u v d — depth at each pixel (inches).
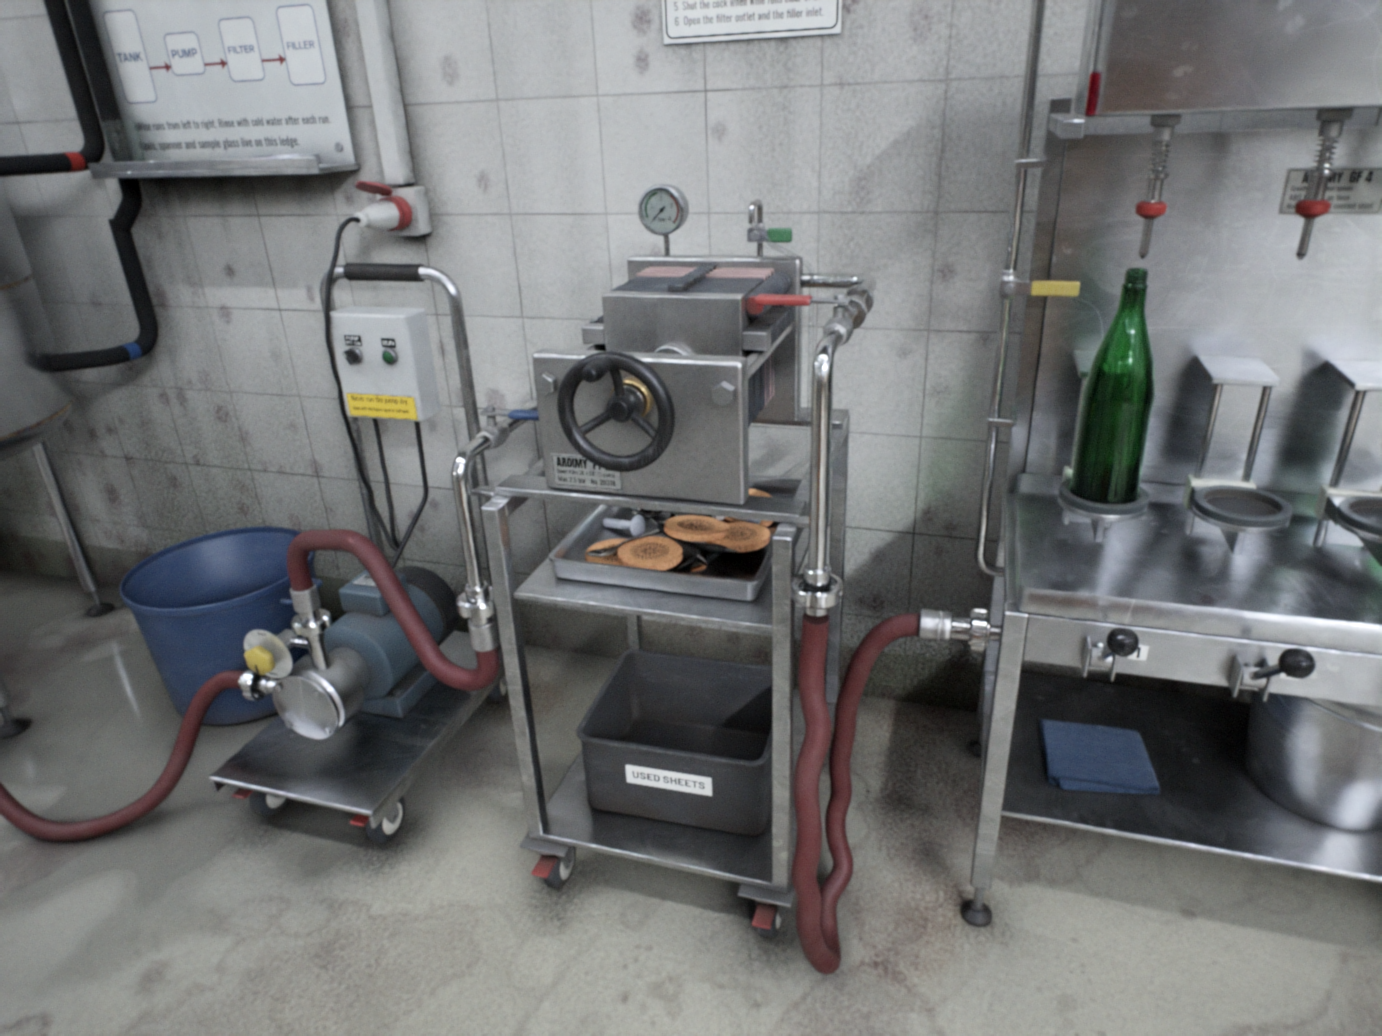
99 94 72.16
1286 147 47.65
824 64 57.70
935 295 61.45
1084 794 53.72
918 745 70.42
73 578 102.19
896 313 62.73
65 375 79.46
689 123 61.70
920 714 73.91
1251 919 54.66
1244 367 50.23
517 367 73.64
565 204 66.73
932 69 55.99
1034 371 56.43
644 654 64.21
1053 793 53.90
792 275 53.25
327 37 66.22
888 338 63.60
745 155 61.45
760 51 58.52
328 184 72.00
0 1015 52.01
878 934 54.72
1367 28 35.74
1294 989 50.36
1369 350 50.29
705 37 58.99
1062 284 50.25
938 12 54.66
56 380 76.68
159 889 60.12
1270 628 42.49
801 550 53.04
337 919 57.31
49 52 74.81
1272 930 53.90
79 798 68.60
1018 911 55.85
